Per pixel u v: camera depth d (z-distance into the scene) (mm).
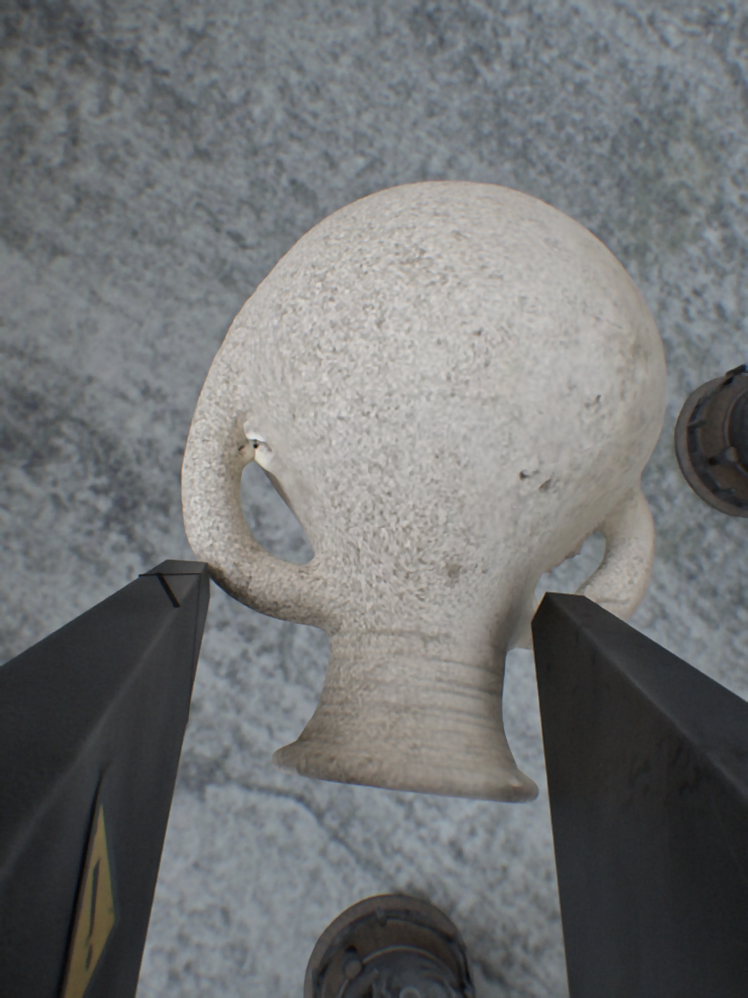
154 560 364
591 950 101
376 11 420
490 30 427
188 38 405
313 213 399
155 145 394
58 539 360
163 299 383
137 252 384
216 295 386
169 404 375
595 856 102
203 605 131
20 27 394
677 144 430
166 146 394
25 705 73
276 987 343
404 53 418
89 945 73
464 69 421
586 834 106
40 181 384
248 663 362
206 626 362
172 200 391
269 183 398
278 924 347
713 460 388
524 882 362
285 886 350
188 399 377
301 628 367
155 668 94
